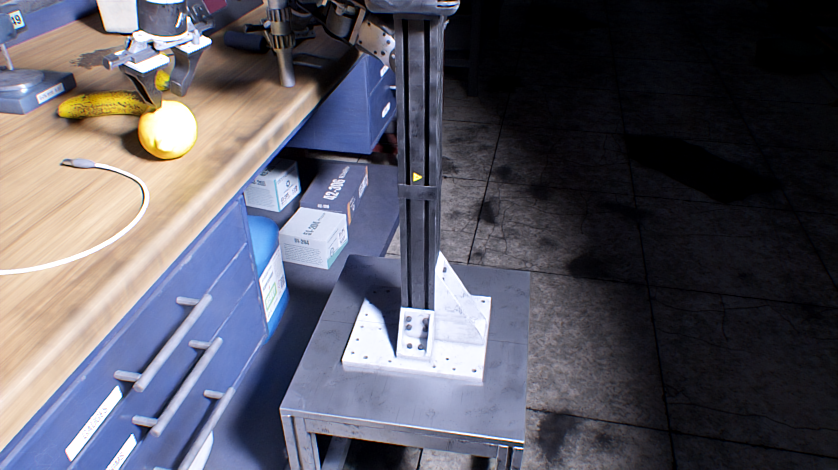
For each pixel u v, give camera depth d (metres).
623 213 2.415
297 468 1.114
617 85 3.572
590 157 2.816
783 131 3.033
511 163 2.772
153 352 0.750
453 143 2.947
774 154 2.828
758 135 2.997
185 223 0.729
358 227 1.980
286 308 1.654
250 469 1.244
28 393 0.522
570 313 1.930
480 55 3.456
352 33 1.045
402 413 1.018
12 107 0.971
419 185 0.970
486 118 3.190
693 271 2.104
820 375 1.709
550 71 3.776
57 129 0.932
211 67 1.162
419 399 1.042
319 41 1.294
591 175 2.674
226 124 0.943
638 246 2.229
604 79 3.654
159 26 0.719
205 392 0.882
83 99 0.948
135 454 0.737
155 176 0.807
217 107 0.999
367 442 1.535
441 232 2.313
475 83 3.411
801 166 2.729
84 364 0.635
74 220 0.719
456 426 0.995
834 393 1.655
